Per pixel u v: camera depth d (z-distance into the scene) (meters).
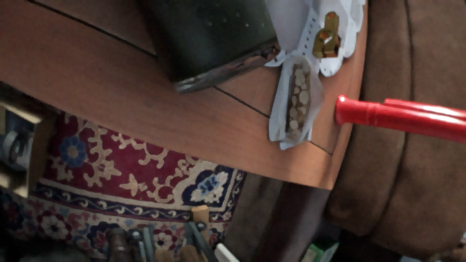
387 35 0.540
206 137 0.155
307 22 0.205
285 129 0.209
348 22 0.275
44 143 0.337
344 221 0.534
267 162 0.201
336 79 0.267
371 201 0.472
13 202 0.297
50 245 0.356
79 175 0.470
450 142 0.314
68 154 0.443
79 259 0.391
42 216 0.376
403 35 0.479
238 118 0.170
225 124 0.163
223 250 0.763
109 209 0.540
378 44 0.571
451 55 0.327
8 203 0.280
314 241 0.650
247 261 0.672
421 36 0.420
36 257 0.259
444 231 0.255
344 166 0.604
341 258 0.841
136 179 0.592
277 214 0.633
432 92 0.383
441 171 0.321
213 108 0.154
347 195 0.549
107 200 0.534
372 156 0.511
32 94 0.073
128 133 0.119
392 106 0.210
